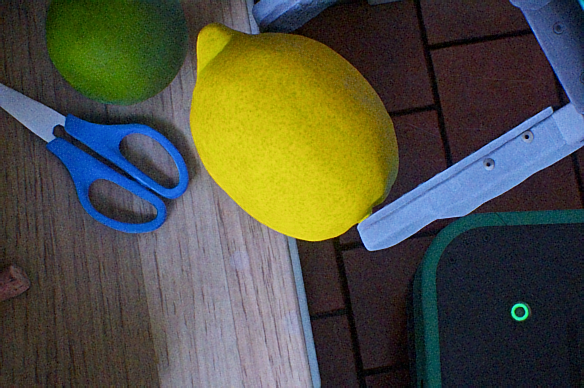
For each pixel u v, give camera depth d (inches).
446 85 65.60
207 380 26.88
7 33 28.51
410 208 20.71
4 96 28.01
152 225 27.33
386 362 62.68
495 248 53.61
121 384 26.87
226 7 28.60
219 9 28.59
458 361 52.64
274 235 27.52
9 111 27.98
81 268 27.39
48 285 27.32
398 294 63.38
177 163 27.60
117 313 27.18
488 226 53.82
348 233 64.01
